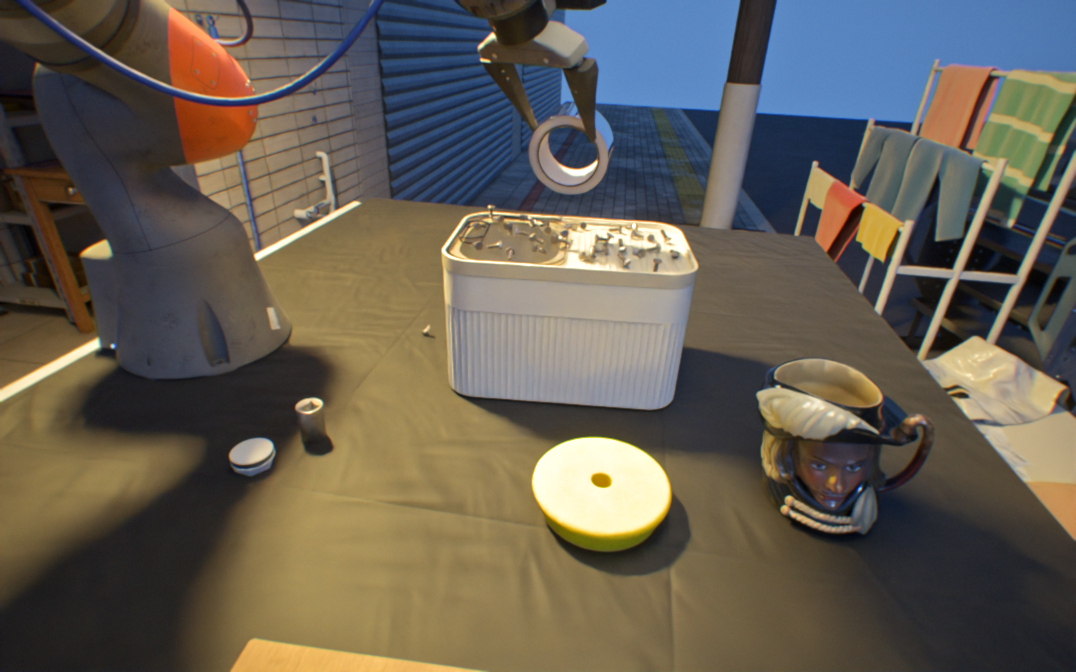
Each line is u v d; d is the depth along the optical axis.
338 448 0.672
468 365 0.750
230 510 0.579
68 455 0.640
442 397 0.776
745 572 0.539
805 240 1.505
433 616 0.483
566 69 0.593
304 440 0.677
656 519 0.551
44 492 0.589
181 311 0.767
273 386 0.782
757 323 1.033
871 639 0.483
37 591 0.488
